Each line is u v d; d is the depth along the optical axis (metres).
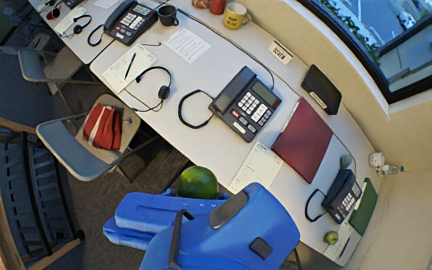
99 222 1.100
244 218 0.088
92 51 0.597
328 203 0.587
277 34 0.744
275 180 0.607
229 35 0.697
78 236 0.954
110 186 1.175
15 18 0.624
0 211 0.317
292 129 0.623
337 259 0.578
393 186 0.644
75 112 1.225
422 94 0.315
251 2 0.666
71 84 1.258
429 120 0.303
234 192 0.571
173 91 0.613
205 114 0.614
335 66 0.637
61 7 0.618
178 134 0.588
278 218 0.093
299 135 0.627
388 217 0.559
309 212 0.603
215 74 0.648
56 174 0.957
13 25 1.097
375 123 0.648
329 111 0.670
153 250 0.089
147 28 0.640
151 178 1.238
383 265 0.381
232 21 0.649
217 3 0.638
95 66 0.587
